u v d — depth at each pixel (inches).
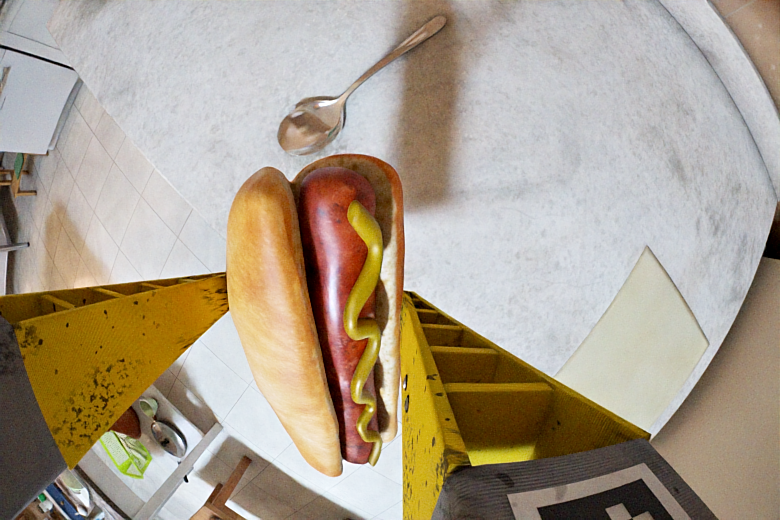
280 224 2.87
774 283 8.61
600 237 10.01
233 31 9.91
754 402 6.79
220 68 10.16
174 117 10.53
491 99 9.72
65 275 52.07
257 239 2.86
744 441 6.05
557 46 9.18
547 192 9.99
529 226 10.18
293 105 10.20
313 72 10.00
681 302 9.97
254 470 53.46
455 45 9.54
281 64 10.02
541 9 8.98
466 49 9.53
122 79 10.44
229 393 50.93
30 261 53.66
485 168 10.05
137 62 10.29
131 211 48.01
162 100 10.46
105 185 47.91
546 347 10.66
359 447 5.10
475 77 9.66
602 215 9.91
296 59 9.97
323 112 10.11
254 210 2.77
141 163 46.68
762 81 5.40
